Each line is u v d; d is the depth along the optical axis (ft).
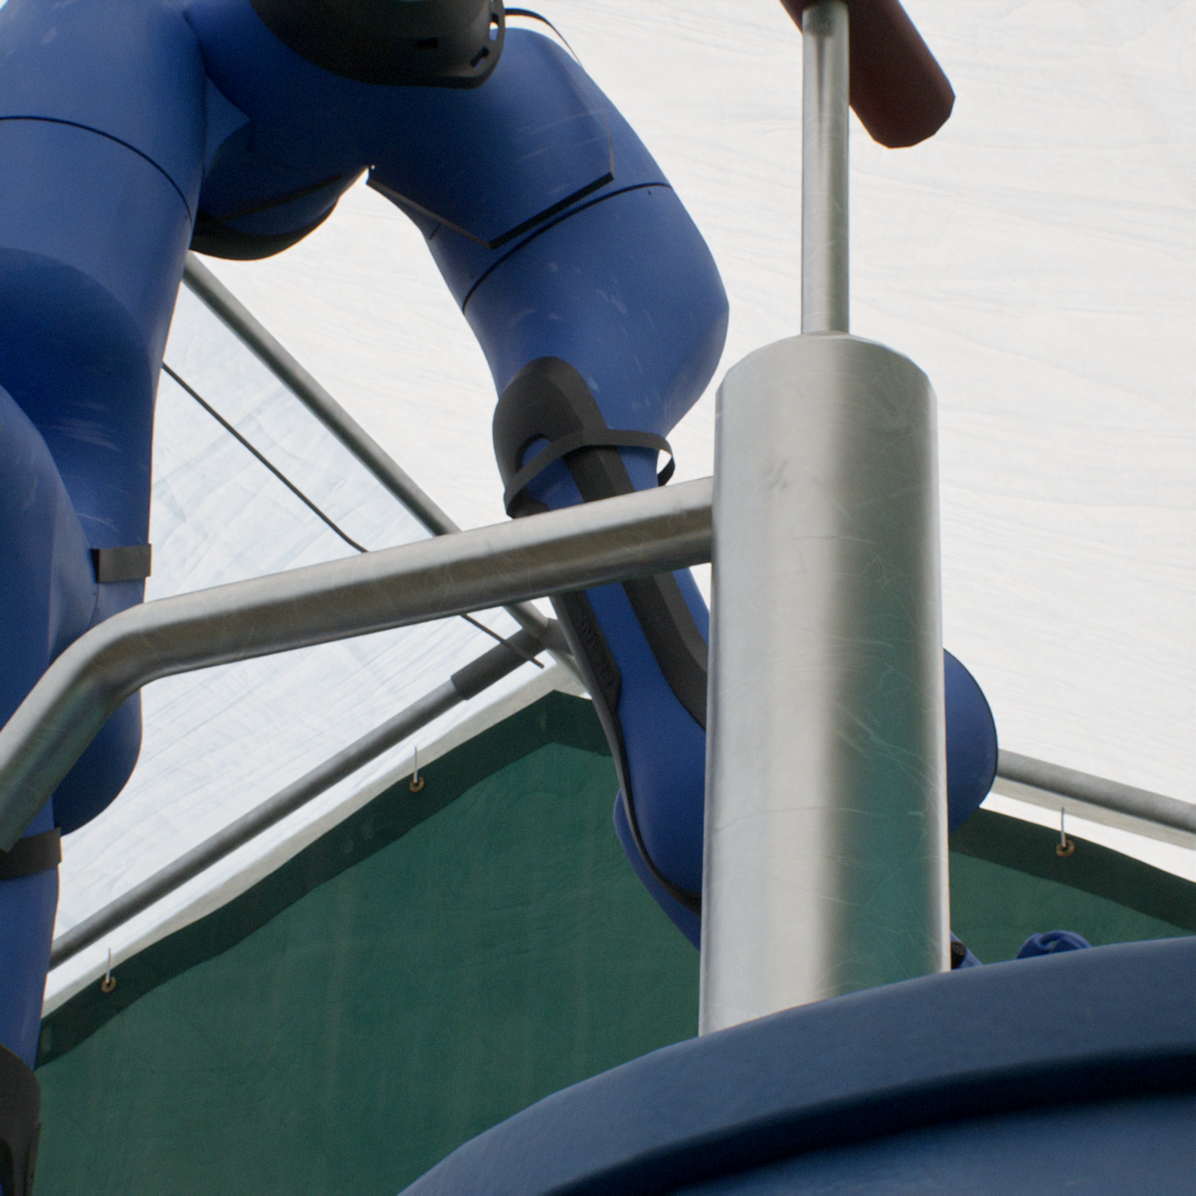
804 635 2.218
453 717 15.608
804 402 2.331
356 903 15.146
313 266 12.457
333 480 14.209
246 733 15.163
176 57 4.307
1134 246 8.974
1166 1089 1.366
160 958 15.487
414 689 15.357
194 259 12.993
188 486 13.911
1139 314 9.269
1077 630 11.585
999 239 9.307
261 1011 15.129
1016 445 10.371
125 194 4.124
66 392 4.057
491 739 15.207
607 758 14.847
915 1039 1.403
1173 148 8.424
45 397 4.057
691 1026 13.891
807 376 2.344
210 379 13.560
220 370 13.552
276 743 15.283
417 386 13.096
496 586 2.480
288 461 14.037
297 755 15.401
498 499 13.883
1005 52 8.427
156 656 2.618
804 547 2.260
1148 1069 1.359
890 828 2.142
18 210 4.045
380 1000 14.791
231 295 13.198
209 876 15.802
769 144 9.523
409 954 14.885
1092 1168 1.320
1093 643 11.654
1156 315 9.227
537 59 4.611
